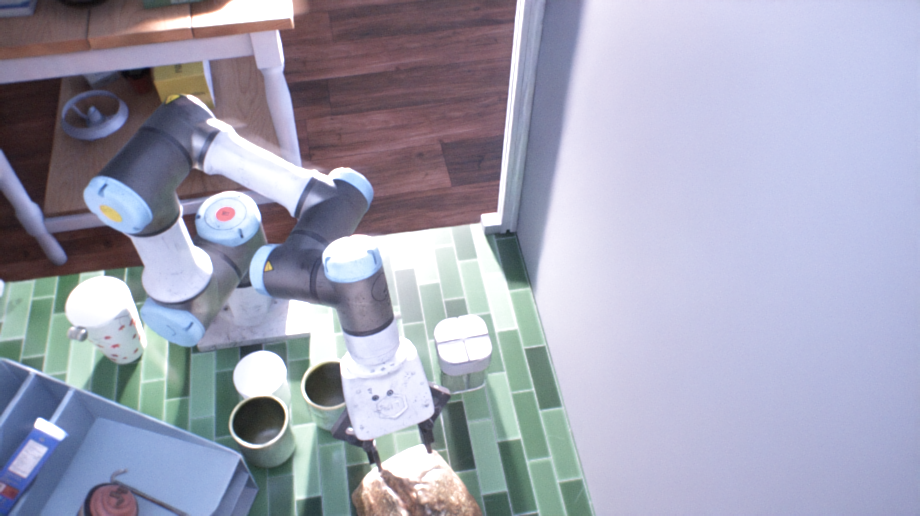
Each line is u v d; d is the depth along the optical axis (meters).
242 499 1.097
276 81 1.850
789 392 0.535
